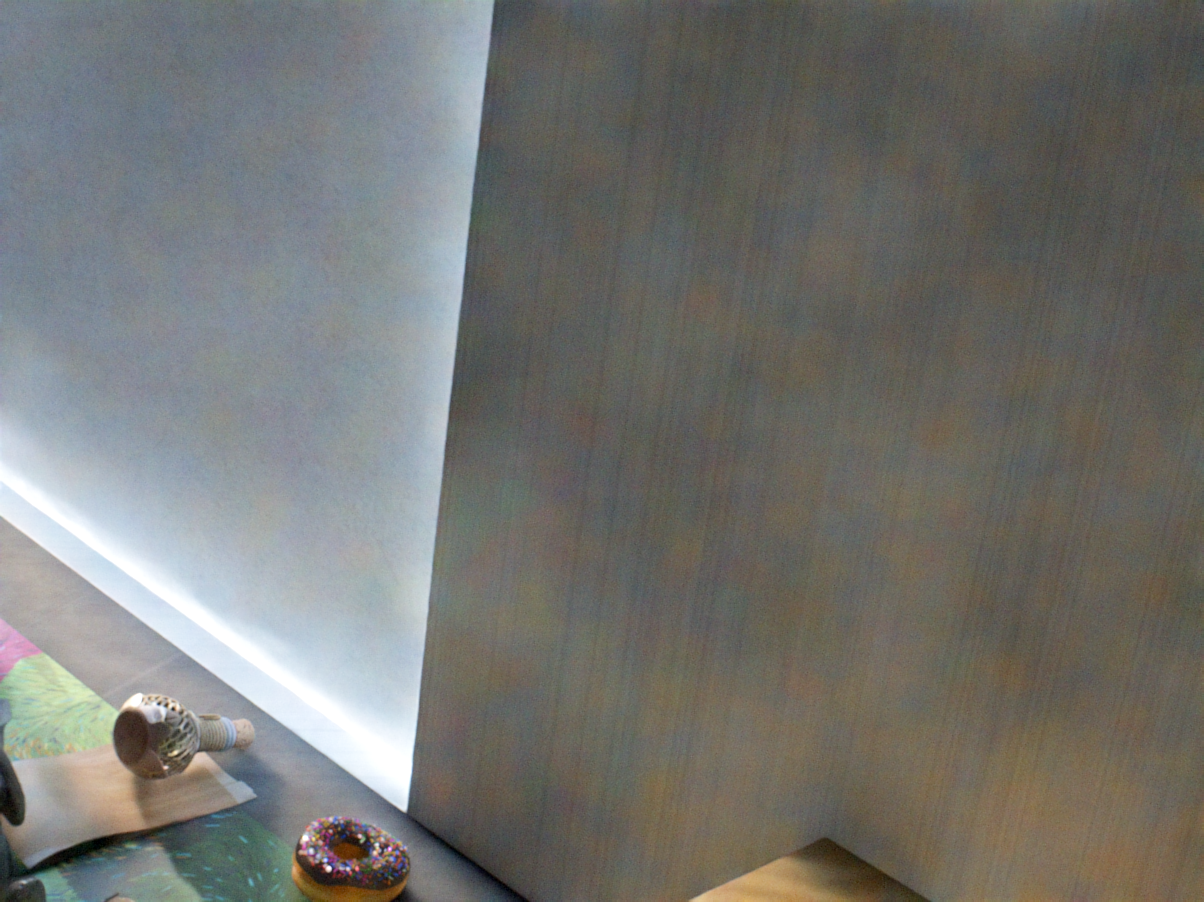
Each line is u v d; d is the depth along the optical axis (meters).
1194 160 1.513
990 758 1.737
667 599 1.950
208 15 2.355
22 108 2.643
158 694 2.408
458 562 2.135
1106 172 1.564
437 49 2.118
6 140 2.682
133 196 2.514
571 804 2.090
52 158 2.617
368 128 2.209
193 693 2.419
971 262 1.660
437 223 2.166
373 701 2.383
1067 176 1.587
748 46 1.768
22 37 2.616
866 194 1.716
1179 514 1.576
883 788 1.819
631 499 1.957
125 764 2.229
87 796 2.184
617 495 1.968
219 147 2.384
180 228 2.462
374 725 2.390
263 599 2.486
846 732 1.836
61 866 2.111
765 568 1.864
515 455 2.050
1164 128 1.524
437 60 2.121
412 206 2.186
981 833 1.757
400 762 2.371
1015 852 1.737
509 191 1.989
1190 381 1.549
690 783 1.974
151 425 2.575
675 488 1.918
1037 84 1.589
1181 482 1.570
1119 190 1.560
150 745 2.208
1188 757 1.608
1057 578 1.661
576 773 2.076
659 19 1.827
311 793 2.278
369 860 2.109
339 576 2.381
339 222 2.268
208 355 2.470
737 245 1.817
